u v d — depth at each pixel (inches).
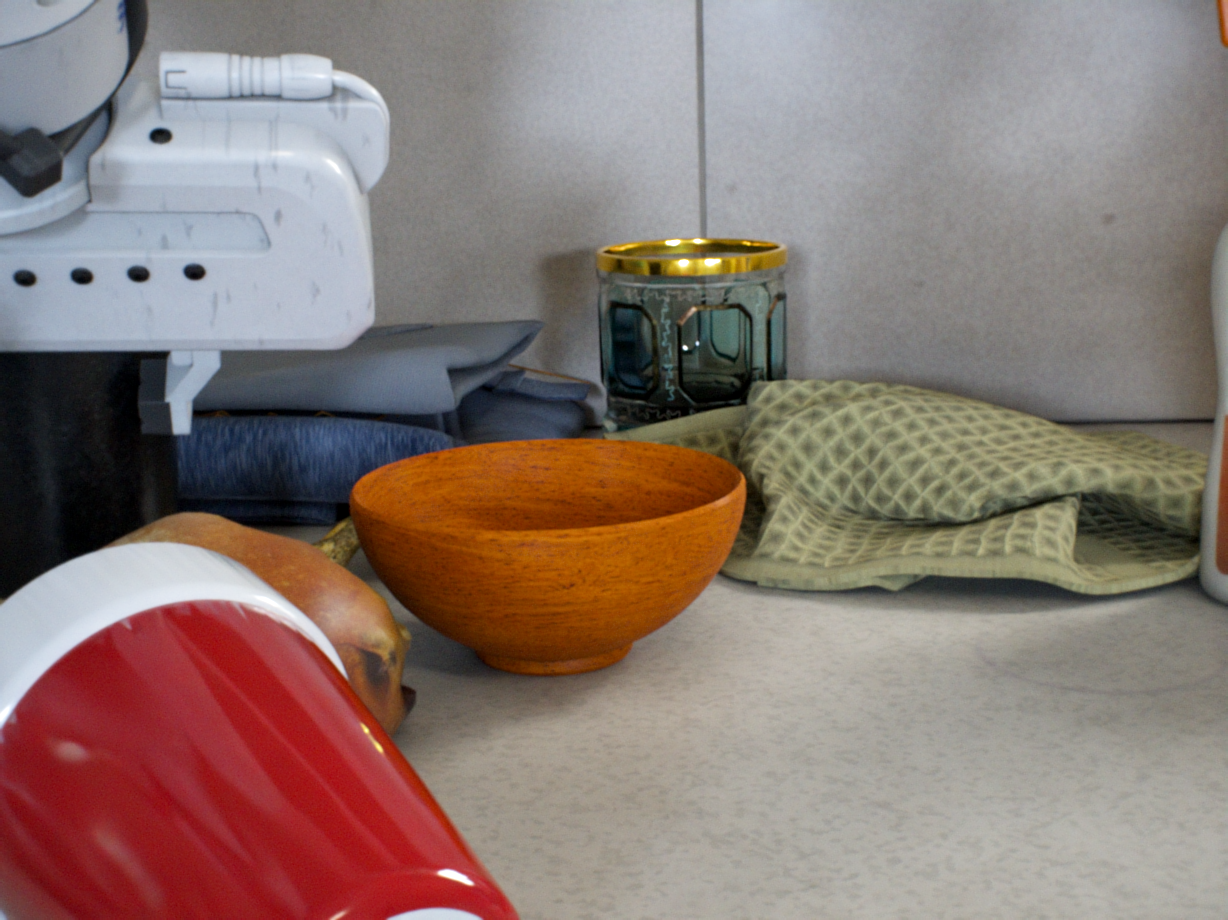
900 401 26.86
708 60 33.15
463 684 21.07
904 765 18.32
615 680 21.04
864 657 21.56
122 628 13.38
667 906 15.48
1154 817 16.93
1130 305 33.40
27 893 12.67
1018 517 24.36
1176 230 33.03
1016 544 23.65
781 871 16.07
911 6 32.61
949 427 26.38
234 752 12.14
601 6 33.10
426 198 34.17
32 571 21.98
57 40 16.58
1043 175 33.04
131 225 18.99
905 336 33.90
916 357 33.97
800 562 24.34
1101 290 33.39
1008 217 33.26
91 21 16.86
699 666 21.43
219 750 12.17
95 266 19.24
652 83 33.32
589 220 33.97
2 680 13.31
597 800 17.71
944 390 34.05
